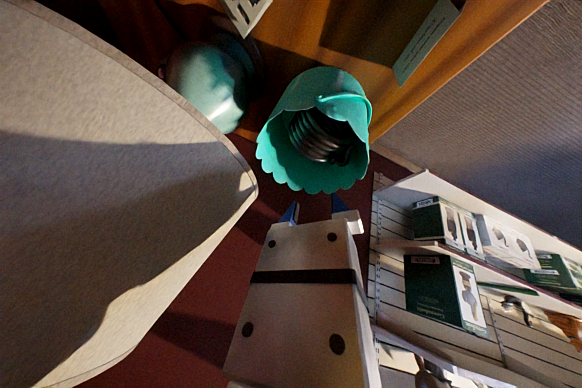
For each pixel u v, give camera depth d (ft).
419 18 0.604
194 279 1.897
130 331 0.378
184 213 0.378
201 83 0.622
